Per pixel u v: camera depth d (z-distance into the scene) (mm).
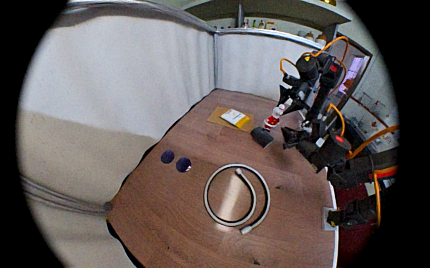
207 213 240
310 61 127
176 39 323
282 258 104
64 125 87
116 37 124
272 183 284
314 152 162
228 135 470
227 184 303
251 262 121
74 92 92
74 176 112
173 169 353
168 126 529
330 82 188
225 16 842
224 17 860
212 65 775
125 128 292
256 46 537
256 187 284
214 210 246
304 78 179
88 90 129
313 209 175
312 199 201
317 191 213
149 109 361
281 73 583
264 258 121
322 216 140
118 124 259
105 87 177
